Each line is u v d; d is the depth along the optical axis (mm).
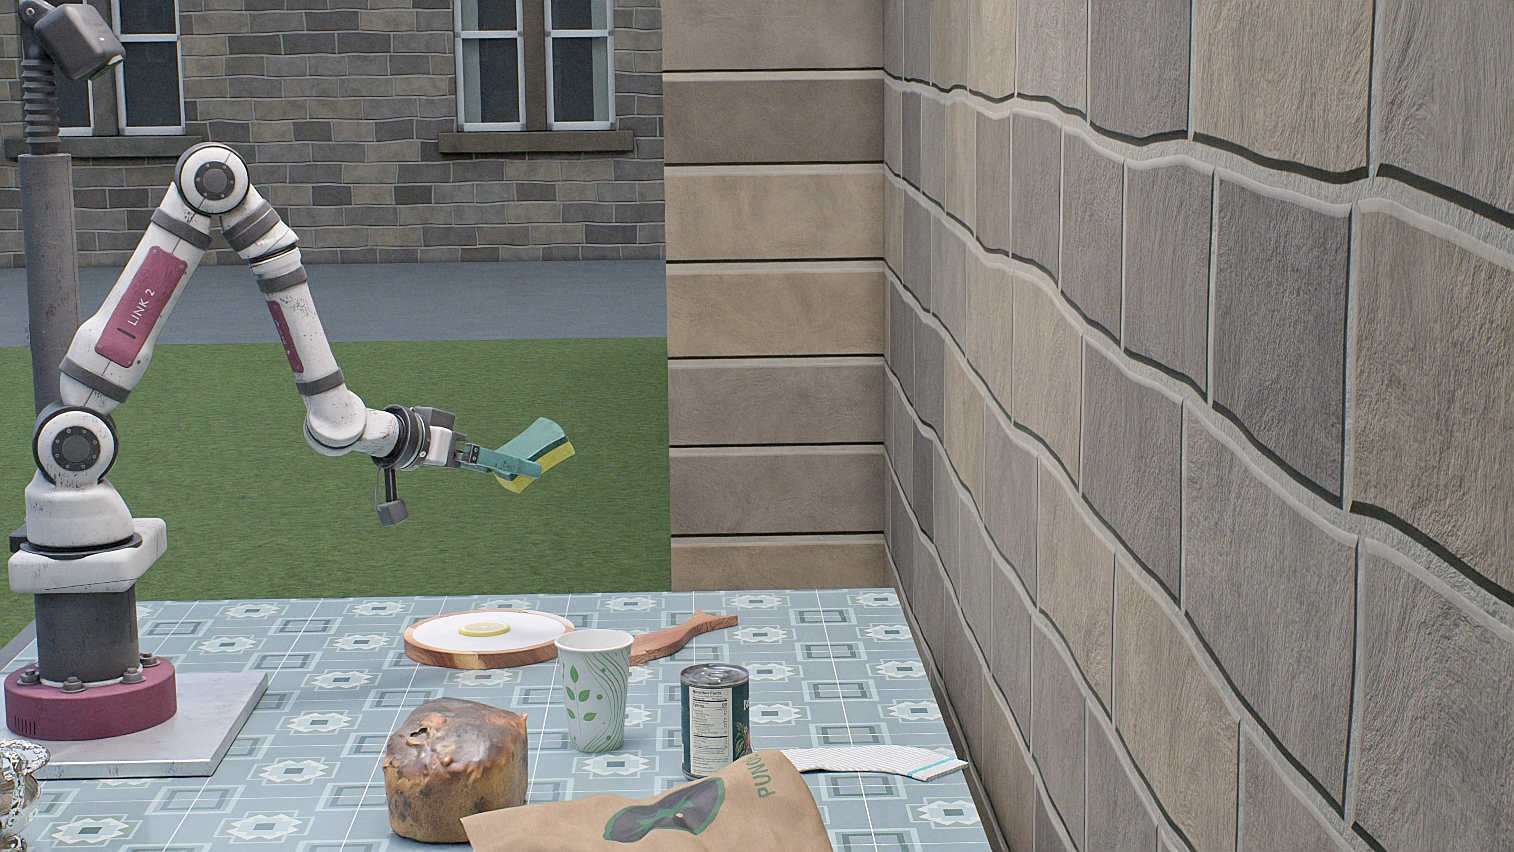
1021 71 2129
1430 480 970
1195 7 1401
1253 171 1263
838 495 3735
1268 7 1226
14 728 2313
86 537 2289
